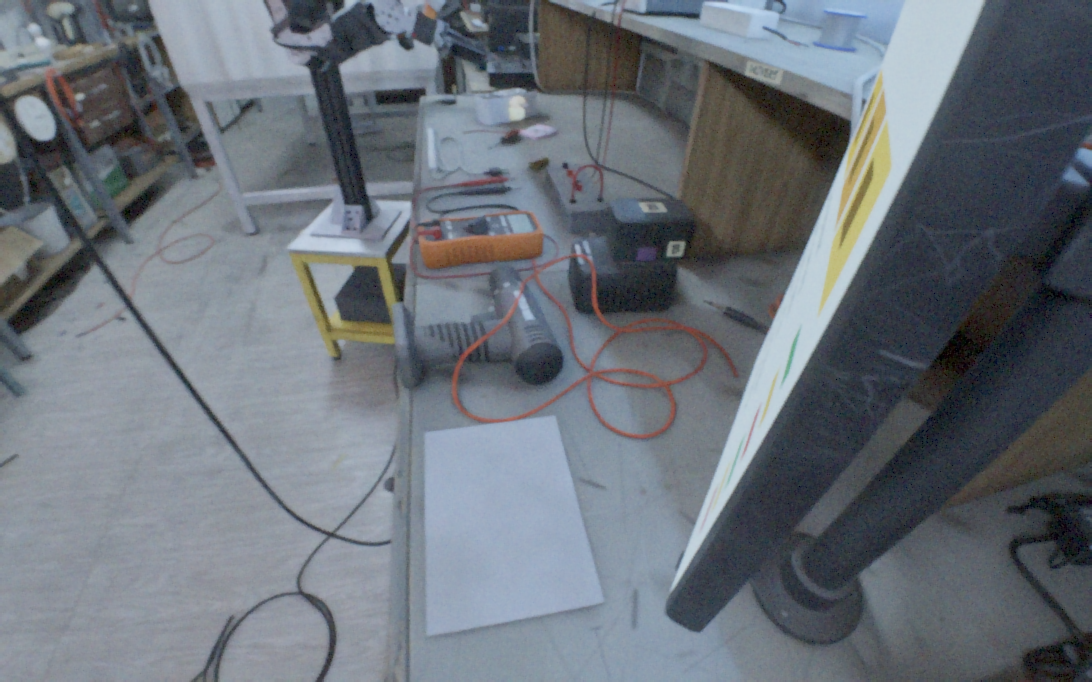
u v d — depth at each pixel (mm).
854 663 302
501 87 1578
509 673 299
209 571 1086
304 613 1028
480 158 1029
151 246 2290
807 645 312
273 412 1480
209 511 1208
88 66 2030
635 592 341
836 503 399
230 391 1543
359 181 1371
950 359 549
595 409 474
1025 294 509
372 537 1176
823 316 119
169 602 1023
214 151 2063
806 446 125
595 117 1308
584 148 1096
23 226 1772
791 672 299
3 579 1019
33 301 1817
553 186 846
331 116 1223
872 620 323
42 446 1334
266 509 1222
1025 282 507
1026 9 57
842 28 507
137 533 1147
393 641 312
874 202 106
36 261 1803
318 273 2108
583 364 523
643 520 386
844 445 118
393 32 882
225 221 2502
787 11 826
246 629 993
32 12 2256
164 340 1734
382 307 1554
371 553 1144
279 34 895
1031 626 312
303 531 1180
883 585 343
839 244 142
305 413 1481
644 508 395
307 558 1119
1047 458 370
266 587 1067
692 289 650
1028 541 350
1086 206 127
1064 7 54
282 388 1561
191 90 1869
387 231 1436
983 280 81
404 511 388
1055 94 60
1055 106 61
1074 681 254
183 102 3518
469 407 477
